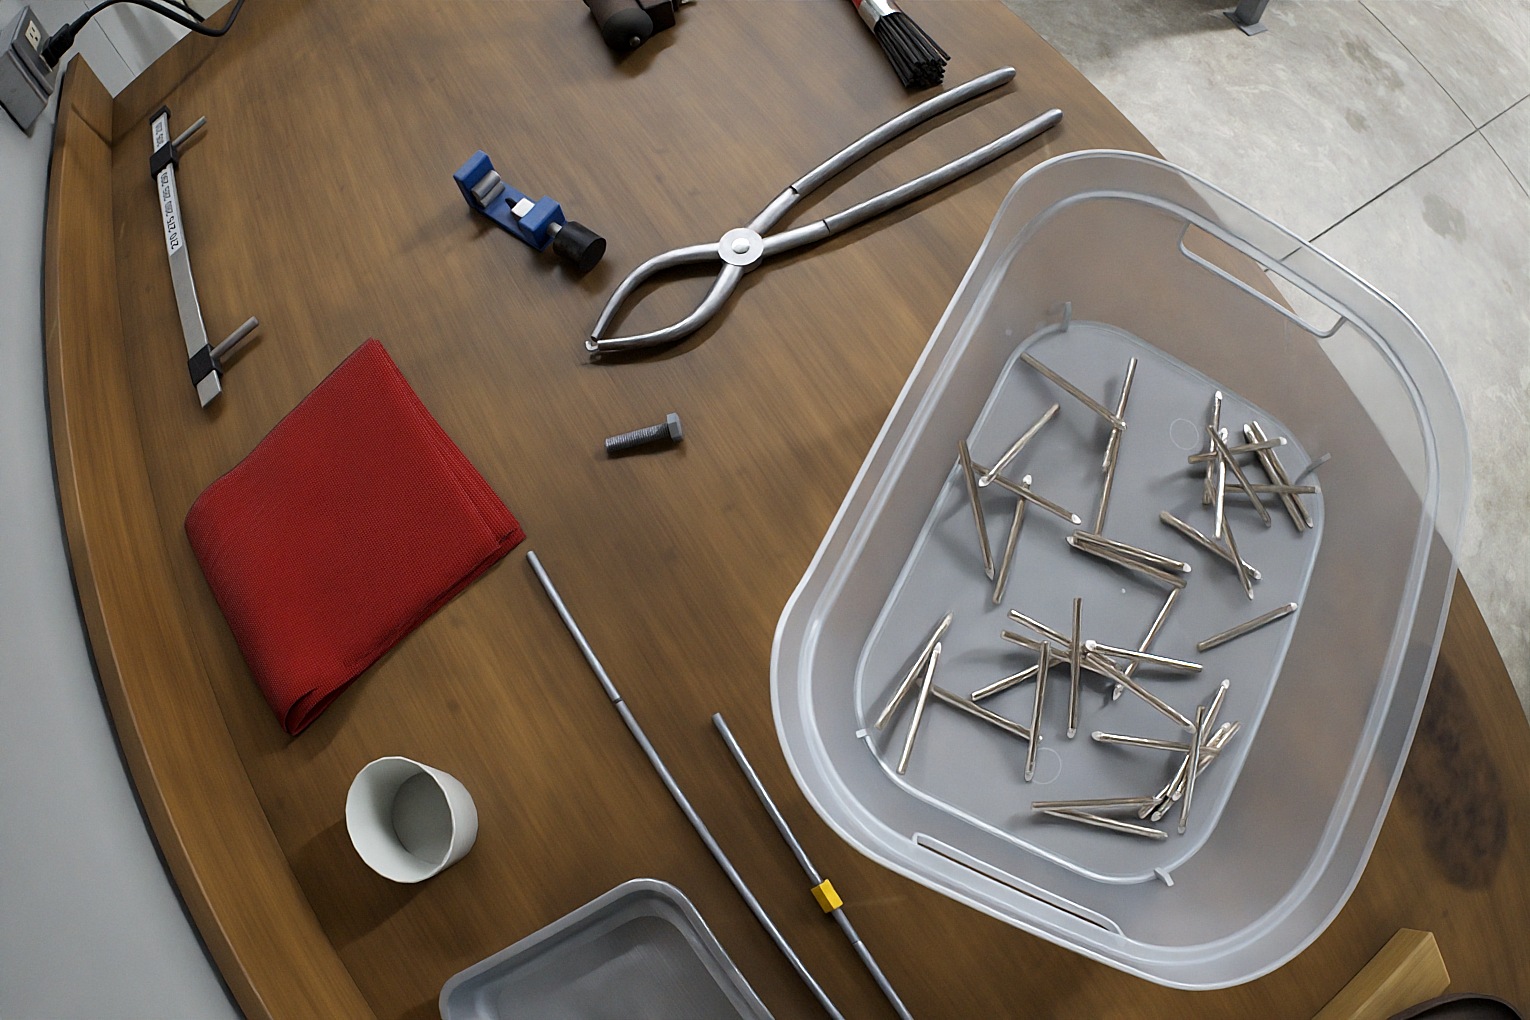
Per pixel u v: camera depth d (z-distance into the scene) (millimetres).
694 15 563
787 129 533
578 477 478
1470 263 1545
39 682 301
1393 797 427
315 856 428
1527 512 1397
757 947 419
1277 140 1605
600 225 517
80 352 431
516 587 464
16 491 338
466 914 422
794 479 477
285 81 569
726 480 477
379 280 513
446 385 493
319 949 398
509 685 452
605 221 518
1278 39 1697
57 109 486
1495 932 398
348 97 557
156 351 508
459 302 507
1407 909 409
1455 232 1565
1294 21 1722
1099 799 424
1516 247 1567
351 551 462
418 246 518
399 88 556
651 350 496
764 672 453
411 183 531
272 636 437
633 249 512
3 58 317
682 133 534
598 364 494
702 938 384
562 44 559
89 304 463
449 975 413
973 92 532
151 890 313
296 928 389
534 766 442
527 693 451
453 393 492
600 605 462
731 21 561
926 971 415
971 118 536
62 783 284
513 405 489
